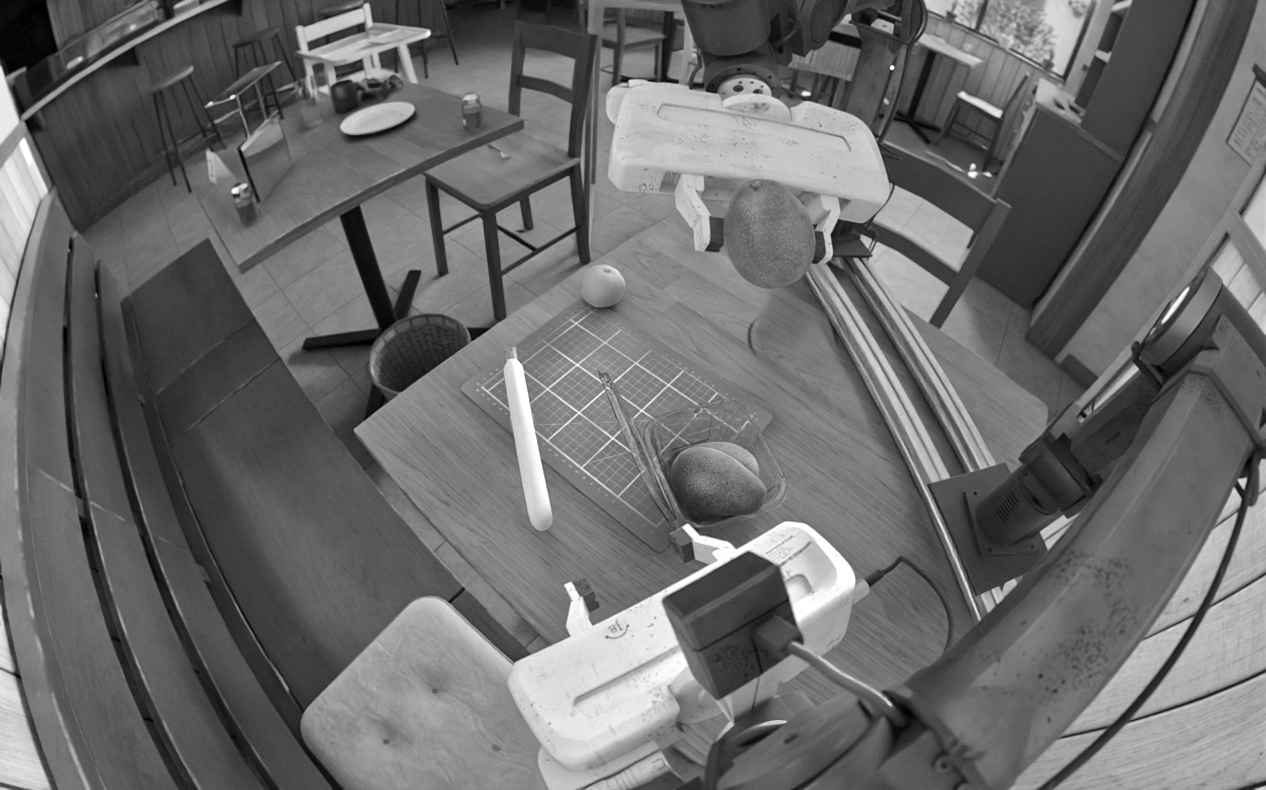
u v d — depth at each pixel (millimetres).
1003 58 2746
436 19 3471
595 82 1810
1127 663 407
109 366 704
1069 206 1616
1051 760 422
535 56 3529
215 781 303
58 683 182
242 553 706
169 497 737
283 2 2360
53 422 412
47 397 420
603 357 629
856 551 502
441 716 582
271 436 851
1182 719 256
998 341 1871
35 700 154
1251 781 114
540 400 583
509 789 533
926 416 620
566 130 2610
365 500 800
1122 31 992
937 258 988
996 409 640
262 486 787
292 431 863
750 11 273
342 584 708
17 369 334
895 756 110
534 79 1434
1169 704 290
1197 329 141
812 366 654
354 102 1090
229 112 2504
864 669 427
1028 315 2023
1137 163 1157
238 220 790
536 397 585
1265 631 201
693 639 167
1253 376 112
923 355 653
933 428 609
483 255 1884
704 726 393
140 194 2278
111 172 2020
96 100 1618
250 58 2459
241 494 770
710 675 170
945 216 2476
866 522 524
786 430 589
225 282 1108
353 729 547
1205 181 949
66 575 295
